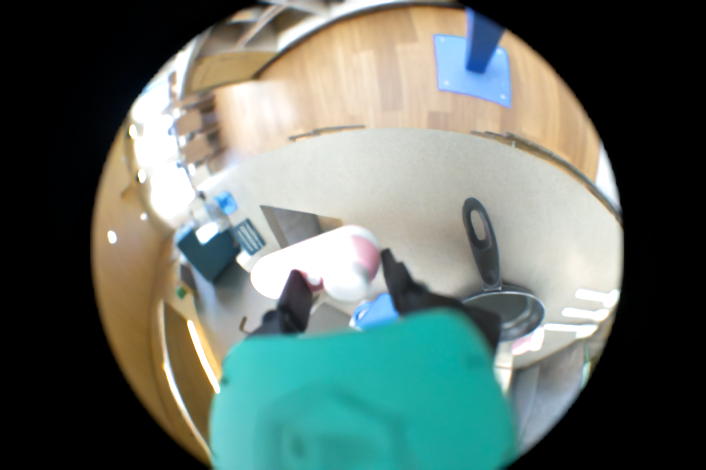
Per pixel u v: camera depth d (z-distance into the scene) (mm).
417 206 193
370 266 96
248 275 904
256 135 1394
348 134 170
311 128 1075
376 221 247
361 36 352
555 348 133
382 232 256
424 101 600
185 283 664
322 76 687
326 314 669
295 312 89
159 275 1066
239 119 1301
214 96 1049
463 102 485
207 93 1031
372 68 549
